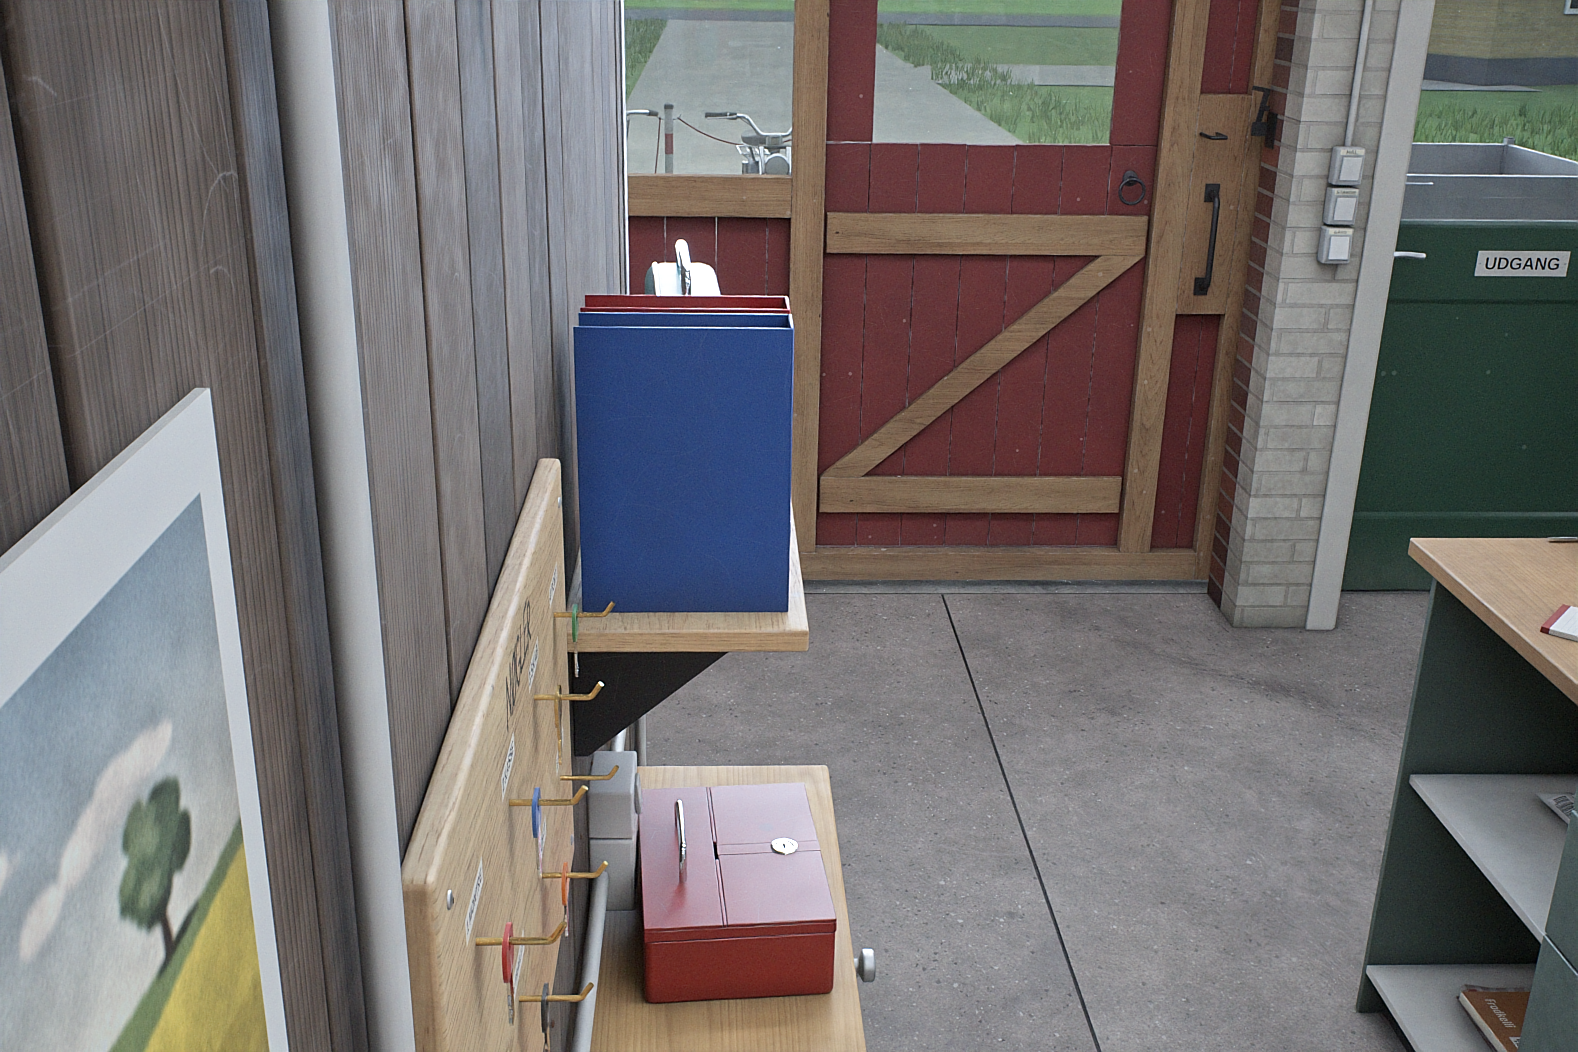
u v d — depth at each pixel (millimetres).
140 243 335
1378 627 4430
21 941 270
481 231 827
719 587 1268
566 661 1124
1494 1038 2538
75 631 292
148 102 339
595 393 1204
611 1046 1401
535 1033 934
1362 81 3875
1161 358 4423
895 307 4382
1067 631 4366
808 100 4125
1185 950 2995
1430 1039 2605
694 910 1452
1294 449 4219
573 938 1381
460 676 758
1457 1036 2613
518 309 978
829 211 4277
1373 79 3875
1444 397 4467
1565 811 2517
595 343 1190
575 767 1379
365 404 549
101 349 313
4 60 278
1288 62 3989
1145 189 4255
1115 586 4676
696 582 1265
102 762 305
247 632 411
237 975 392
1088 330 4431
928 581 4687
